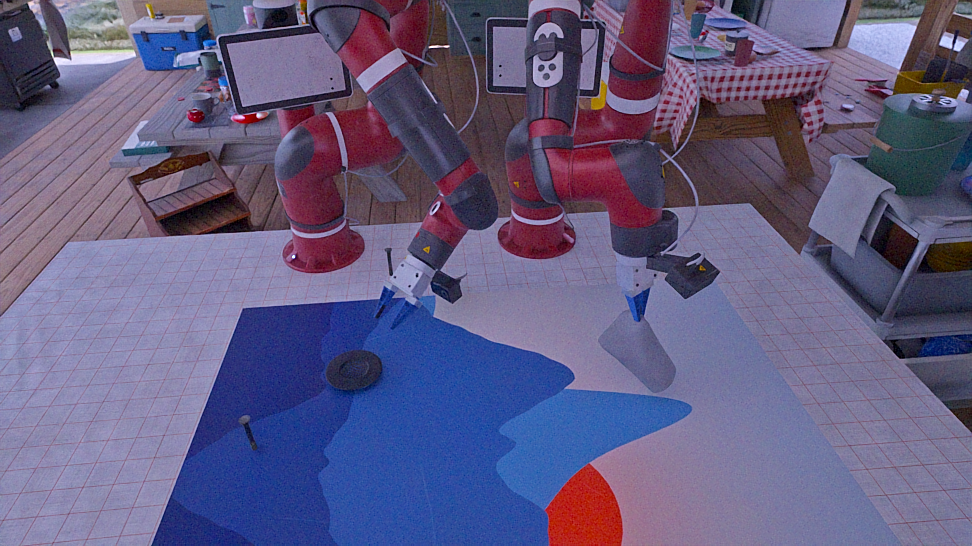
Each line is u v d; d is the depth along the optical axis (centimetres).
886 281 178.1
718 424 107.0
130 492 97.5
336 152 127.9
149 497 96.7
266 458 102.4
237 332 129.5
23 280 290.6
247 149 328.5
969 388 204.7
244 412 110.9
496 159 397.4
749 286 140.6
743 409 109.8
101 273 148.7
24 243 318.4
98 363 122.4
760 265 147.6
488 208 106.3
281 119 132.0
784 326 128.7
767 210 336.3
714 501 94.5
